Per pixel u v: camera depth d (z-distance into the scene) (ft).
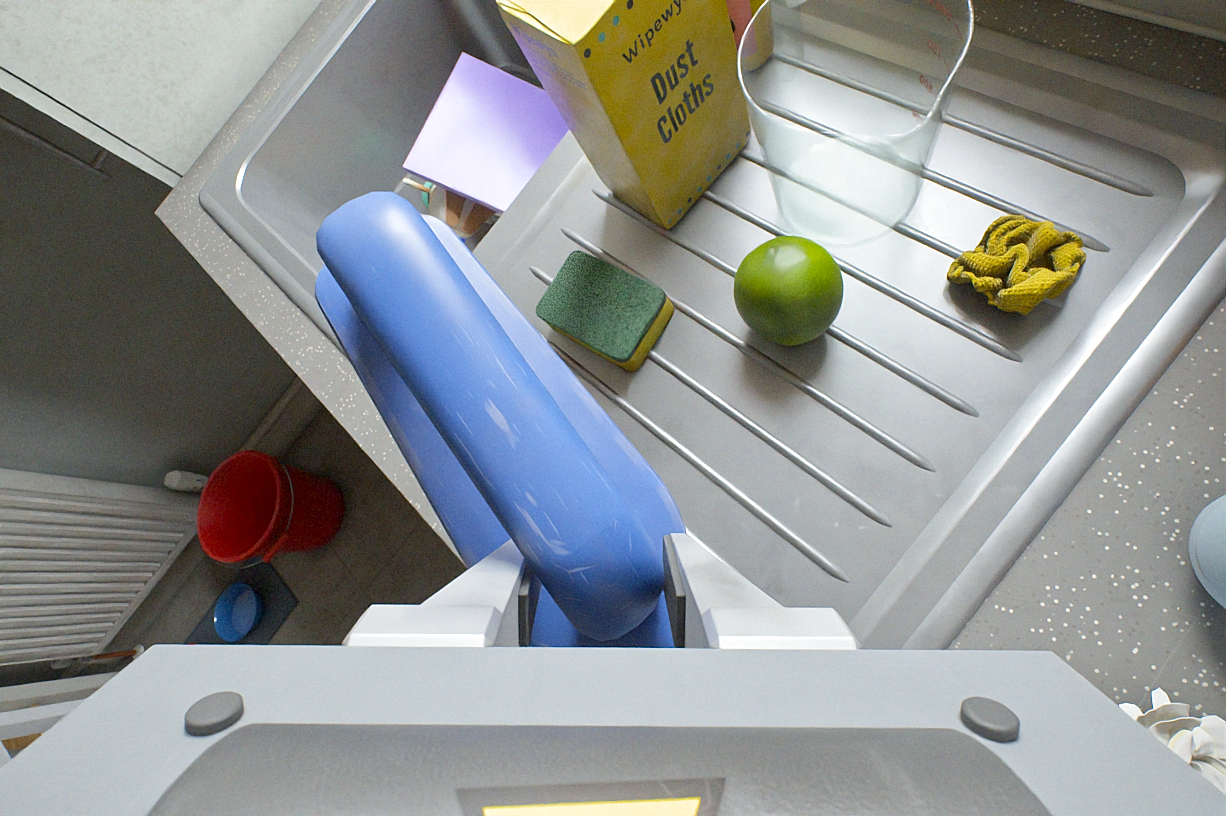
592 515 0.437
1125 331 1.214
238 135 2.498
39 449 4.347
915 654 0.286
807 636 0.318
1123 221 1.288
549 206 1.822
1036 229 1.297
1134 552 1.120
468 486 0.585
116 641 5.753
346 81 2.517
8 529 4.206
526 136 2.395
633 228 1.714
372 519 5.357
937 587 1.205
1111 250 1.281
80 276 3.929
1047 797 0.207
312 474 5.372
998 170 1.407
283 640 5.332
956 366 1.323
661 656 0.284
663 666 0.276
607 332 1.530
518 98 2.420
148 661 0.278
